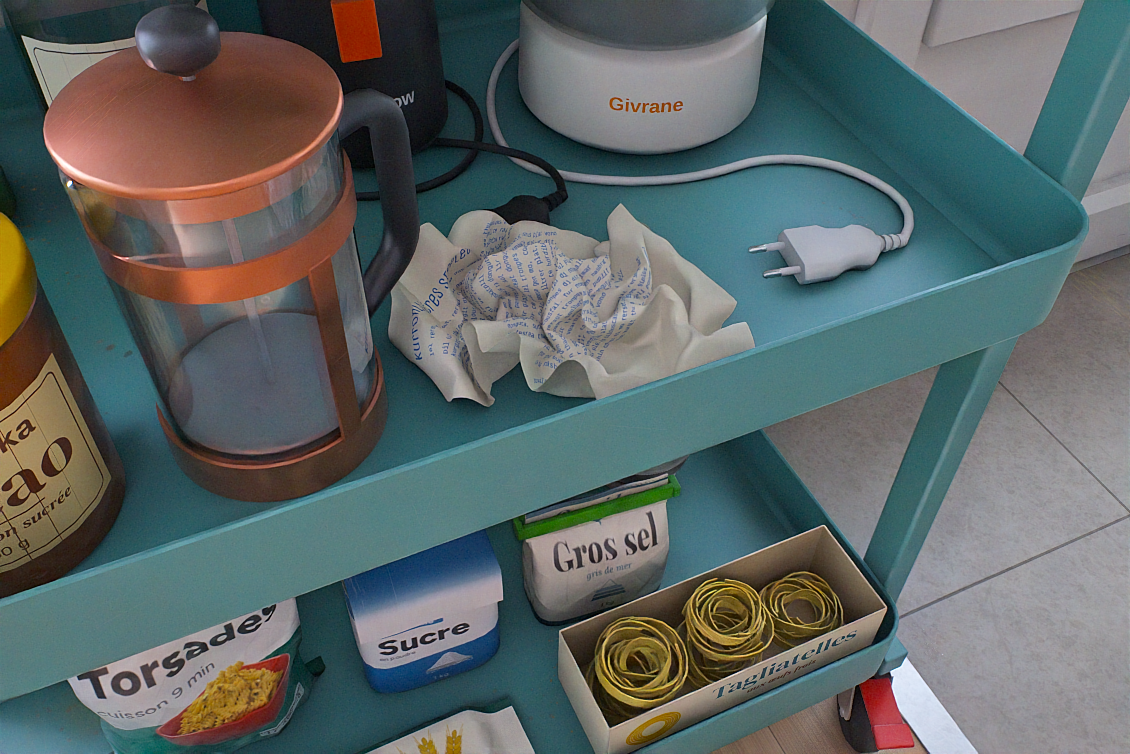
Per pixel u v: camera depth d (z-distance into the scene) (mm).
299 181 340
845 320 425
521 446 389
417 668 715
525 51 581
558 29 552
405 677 717
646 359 467
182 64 319
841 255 514
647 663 736
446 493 389
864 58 588
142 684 592
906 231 535
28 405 348
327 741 711
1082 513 1006
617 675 691
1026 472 1040
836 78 617
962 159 541
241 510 419
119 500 415
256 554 366
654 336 482
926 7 853
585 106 561
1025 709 868
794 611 784
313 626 771
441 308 482
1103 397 1111
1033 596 942
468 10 685
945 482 662
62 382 365
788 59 654
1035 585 950
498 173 577
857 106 607
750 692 714
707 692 681
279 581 382
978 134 526
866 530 989
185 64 319
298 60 354
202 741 659
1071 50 464
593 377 437
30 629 343
